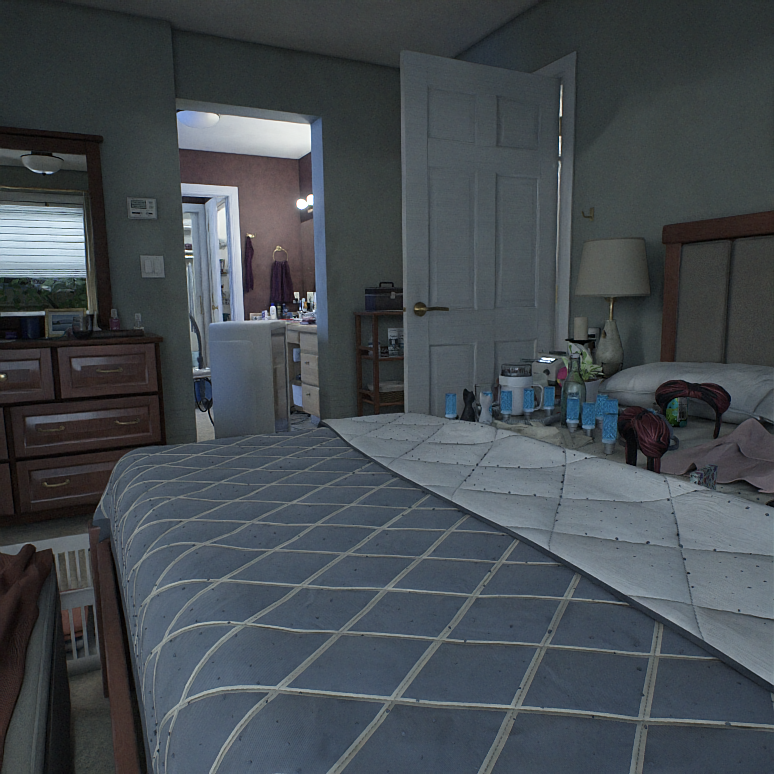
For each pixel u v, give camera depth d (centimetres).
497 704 53.6
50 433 271.1
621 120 263.6
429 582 76.9
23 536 268.2
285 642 64.3
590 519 93.6
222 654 62.0
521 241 294.1
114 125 311.0
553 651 61.5
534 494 105.8
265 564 83.0
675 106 240.0
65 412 272.8
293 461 136.4
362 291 393.0
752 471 126.0
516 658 60.3
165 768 55.9
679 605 66.5
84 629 165.7
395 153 391.5
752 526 85.7
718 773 45.7
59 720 105.3
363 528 95.5
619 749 48.3
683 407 169.6
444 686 56.6
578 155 287.2
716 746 48.2
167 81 319.5
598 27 270.6
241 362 373.8
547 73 299.0
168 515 102.5
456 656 61.2
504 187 285.9
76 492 279.4
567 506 100.0
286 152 599.3
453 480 114.6
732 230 212.3
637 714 52.3
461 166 273.6
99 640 154.5
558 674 57.6
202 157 586.5
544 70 300.7
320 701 54.6
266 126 509.1
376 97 381.0
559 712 52.4
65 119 301.1
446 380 284.6
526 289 299.1
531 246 297.3
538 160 292.3
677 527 90.1
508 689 55.5
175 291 334.2
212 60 335.5
